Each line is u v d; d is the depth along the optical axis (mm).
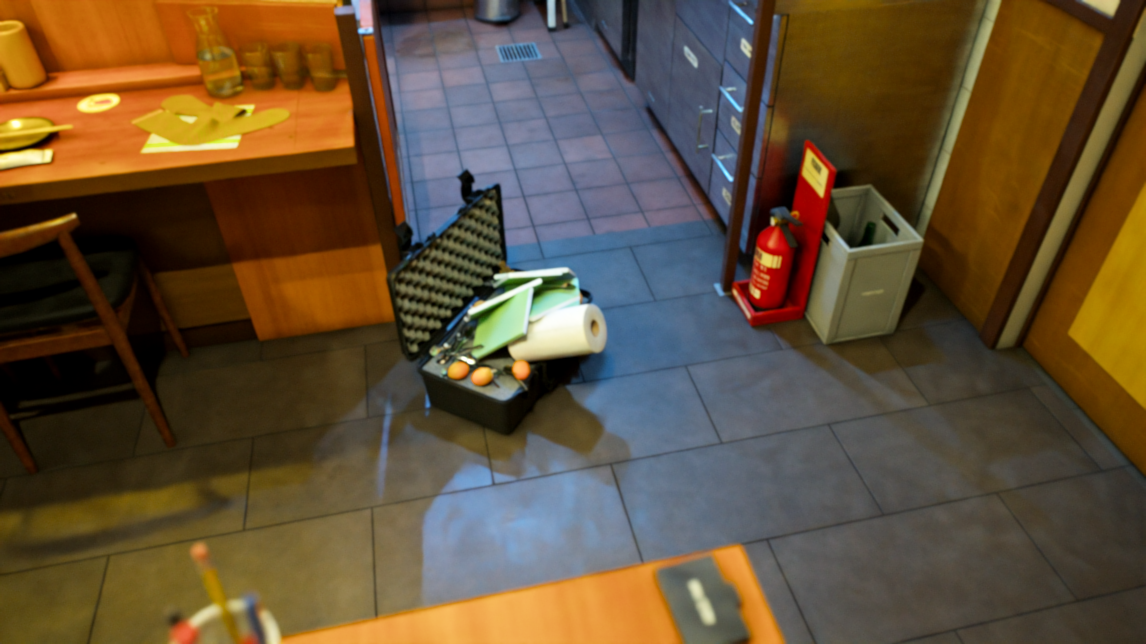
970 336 2439
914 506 1979
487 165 3222
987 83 2255
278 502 2005
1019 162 2180
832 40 2170
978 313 2441
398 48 4102
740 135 2266
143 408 2248
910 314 2518
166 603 1802
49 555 1897
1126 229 1969
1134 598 1790
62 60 2068
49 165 1786
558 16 4408
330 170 2149
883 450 2112
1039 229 2125
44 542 1924
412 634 765
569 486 2034
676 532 1929
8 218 2042
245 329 2429
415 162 3245
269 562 1878
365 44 1865
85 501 2013
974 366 2342
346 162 1862
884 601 1790
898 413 2208
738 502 1992
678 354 2392
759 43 2072
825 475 2052
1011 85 2167
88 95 2045
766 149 2356
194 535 1935
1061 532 1919
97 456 2120
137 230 2138
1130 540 1901
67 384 2321
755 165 2400
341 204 2220
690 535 1922
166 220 2138
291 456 2114
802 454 2104
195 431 2182
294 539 1924
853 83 2270
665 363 2364
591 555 1884
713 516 1962
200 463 2100
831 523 1944
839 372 2329
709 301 2574
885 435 2150
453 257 2206
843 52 2201
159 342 2392
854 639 1725
